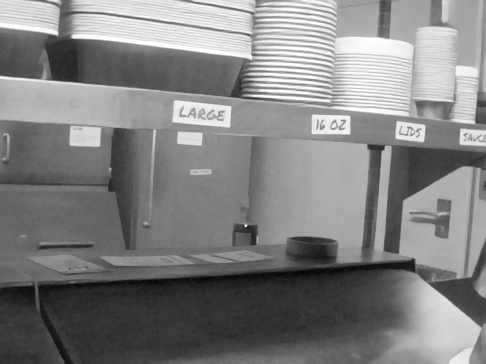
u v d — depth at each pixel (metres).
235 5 0.816
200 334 0.942
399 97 0.968
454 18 3.141
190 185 3.962
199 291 1.038
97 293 0.958
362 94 0.958
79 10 0.726
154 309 0.964
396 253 1.485
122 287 0.989
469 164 1.335
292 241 1.270
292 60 0.879
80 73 0.752
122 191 3.939
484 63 3.048
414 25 3.334
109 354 0.849
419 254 3.287
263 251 1.283
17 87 0.654
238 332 0.971
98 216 3.787
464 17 3.095
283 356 0.949
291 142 4.117
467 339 1.126
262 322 1.011
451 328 1.145
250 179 4.431
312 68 0.887
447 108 1.043
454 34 1.031
